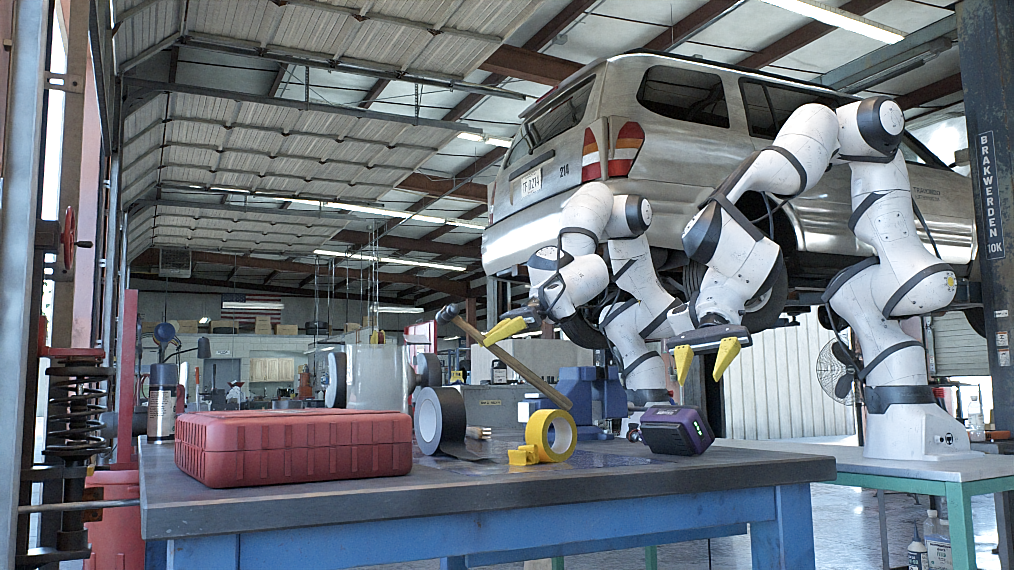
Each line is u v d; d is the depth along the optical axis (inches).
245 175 415.94
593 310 257.48
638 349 84.58
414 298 1115.41
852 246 210.63
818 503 275.63
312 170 407.94
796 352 628.89
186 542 34.97
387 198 597.07
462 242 750.36
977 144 204.06
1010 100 199.31
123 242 412.30
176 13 234.57
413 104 409.64
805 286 211.89
